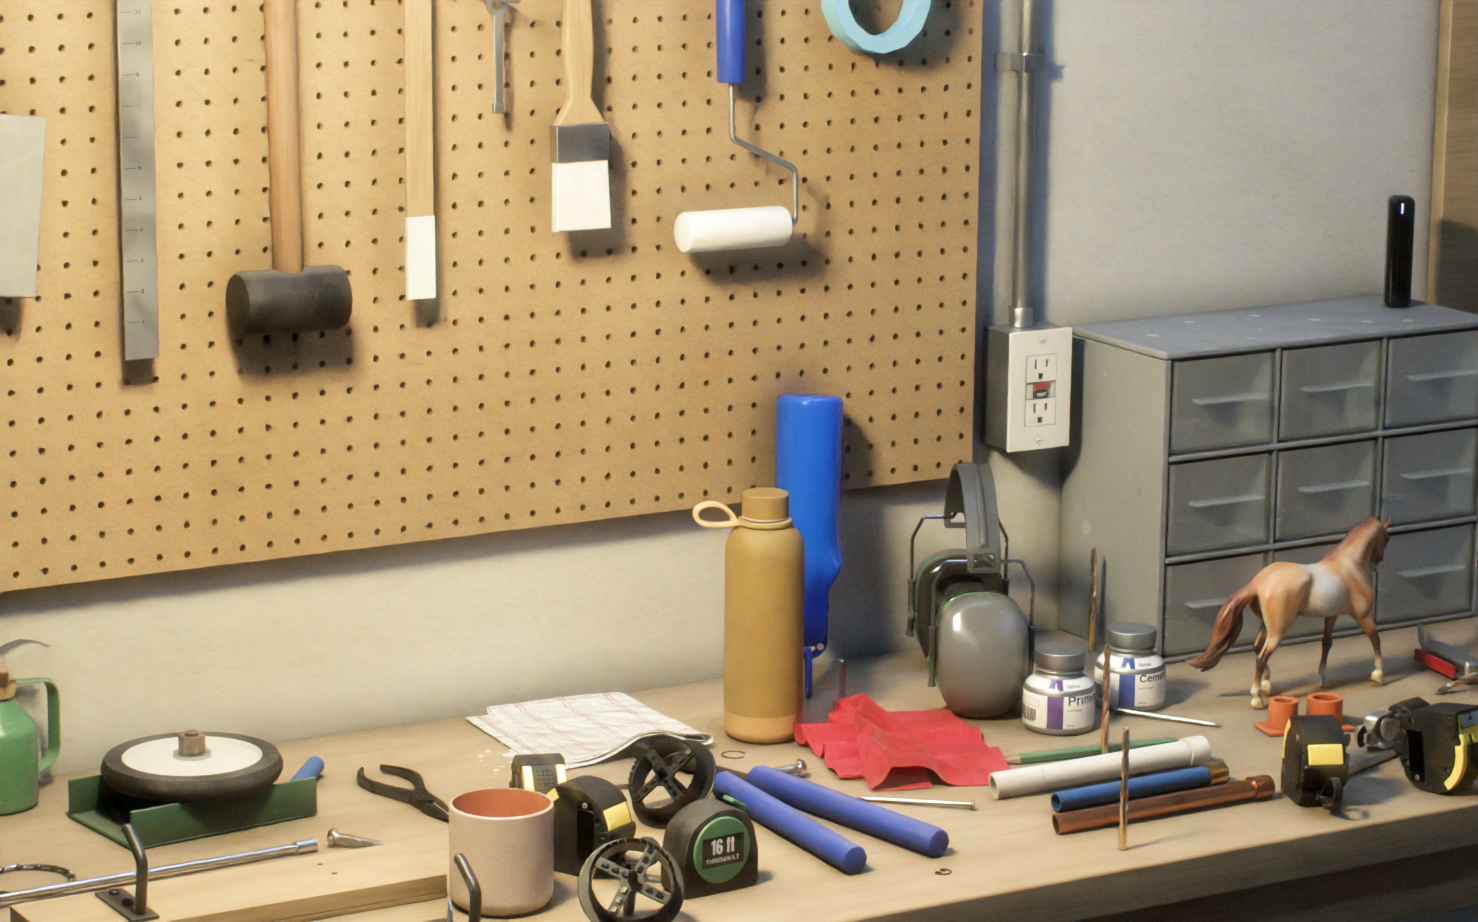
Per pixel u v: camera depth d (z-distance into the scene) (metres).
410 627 3.528
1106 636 3.616
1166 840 3.233
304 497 3.422
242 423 3.378
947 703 3.569
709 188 3.577
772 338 3.637
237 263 3.349
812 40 3.601
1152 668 3.598
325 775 3.381
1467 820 3.344
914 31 3.597
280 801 3.245
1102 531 3.815
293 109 3.295
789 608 3.464
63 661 3.362
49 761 3.324
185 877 3.048
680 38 3.530
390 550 3.504
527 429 3.523
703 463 3.624
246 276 3.295
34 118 3.184
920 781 3.372
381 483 3.458
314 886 3.031
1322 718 3.334
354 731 3.519
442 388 3.471
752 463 3.651
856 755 3.441
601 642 3.634
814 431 3.611
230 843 3.194
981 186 3.758
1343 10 3.943
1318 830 3.265
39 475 3.292
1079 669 3.532
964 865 3.163
